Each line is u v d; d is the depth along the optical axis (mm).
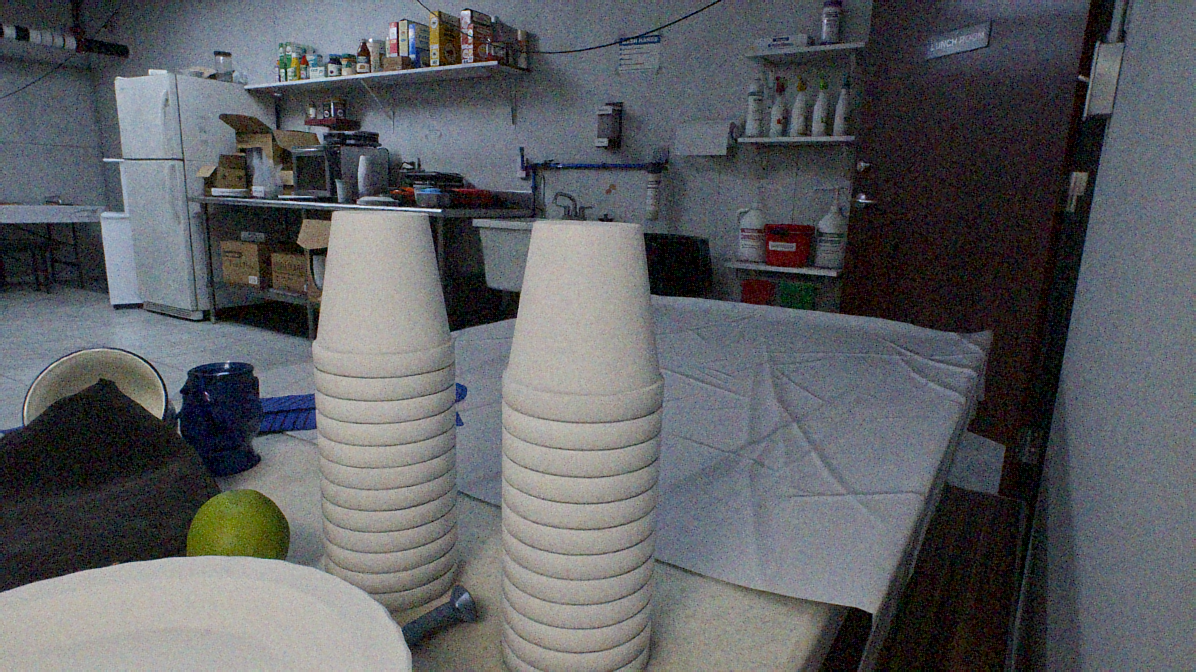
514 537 353
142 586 318
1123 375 486
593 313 319
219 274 5108
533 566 344
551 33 3899
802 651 401
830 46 2913
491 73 3926
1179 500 273
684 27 3471
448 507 436
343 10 4777
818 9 3118
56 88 6620
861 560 475
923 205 2524
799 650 401
